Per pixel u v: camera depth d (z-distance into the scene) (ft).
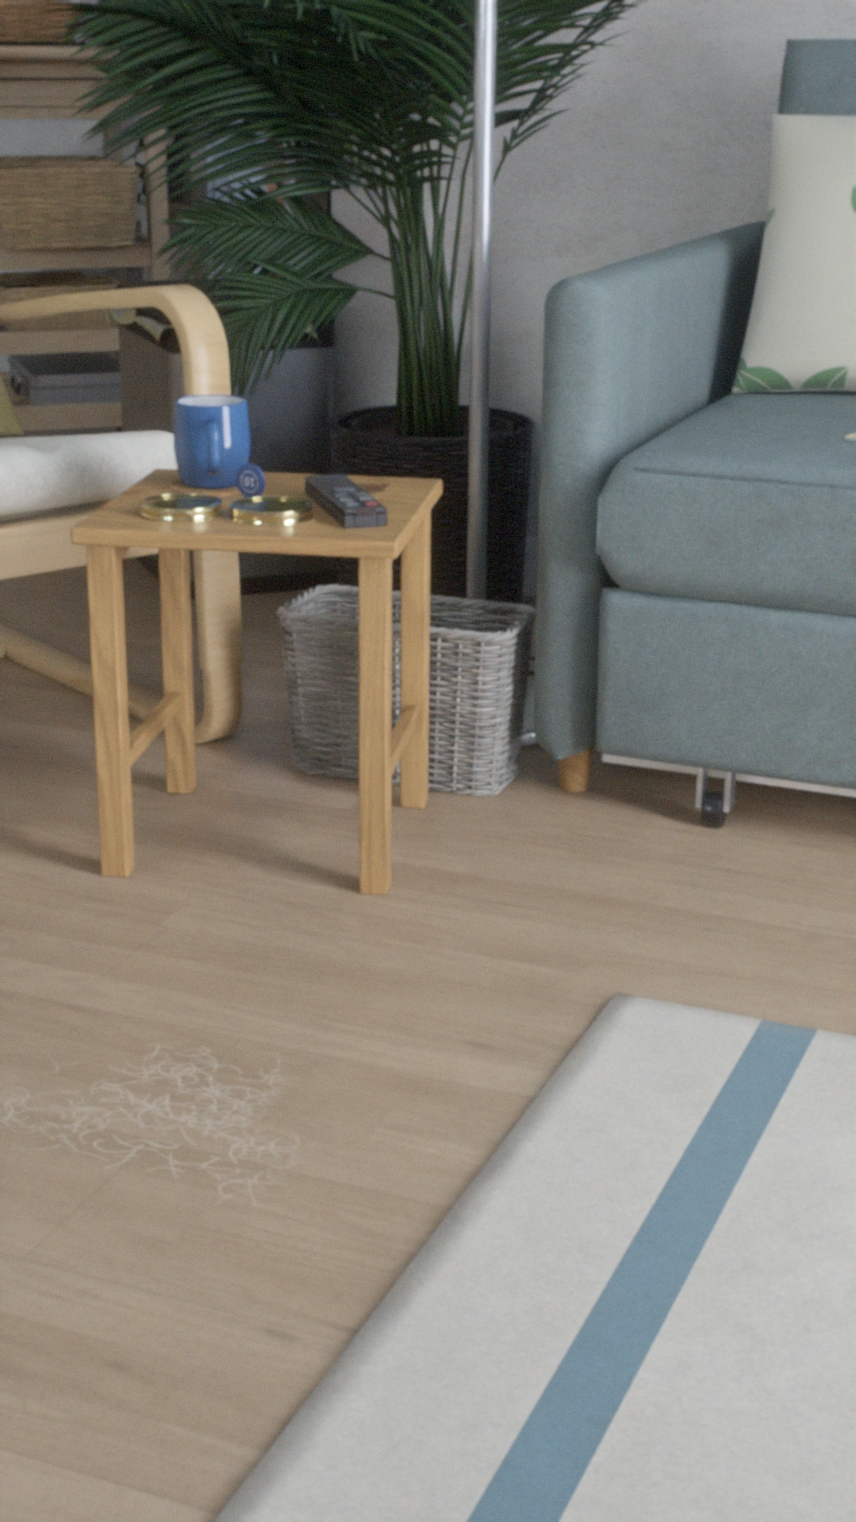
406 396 10.329
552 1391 4.583
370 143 9.811
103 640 7.111
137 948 6.828
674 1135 5.657
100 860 7.551
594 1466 4.344
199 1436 4.455
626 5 9.237
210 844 7.709
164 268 13.636
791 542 7.383
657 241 10.351
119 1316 4.869
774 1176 5.458
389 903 7.200
